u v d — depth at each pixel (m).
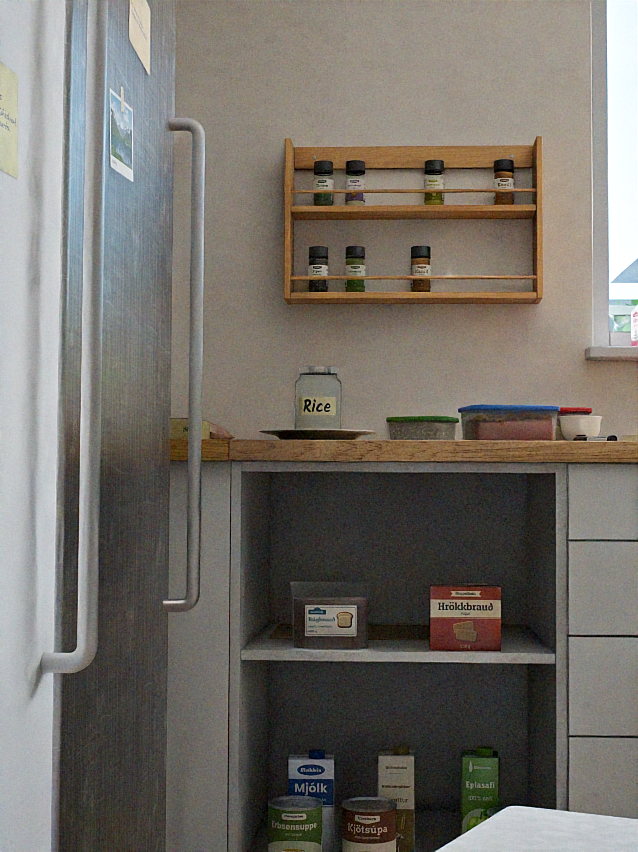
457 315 2.976
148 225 2.057
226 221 3.016
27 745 1.395
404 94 3.009
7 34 1.319
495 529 2.926
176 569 2.416
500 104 2.996
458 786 2.900
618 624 2.347
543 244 2.974
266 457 2.378
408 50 3.014
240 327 3.001
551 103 2.990
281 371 2.991
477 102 2.999
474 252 2.981
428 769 2.906
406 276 2.897
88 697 1.682
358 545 2.940
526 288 2.970
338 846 2.600
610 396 2.947
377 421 2.973
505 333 2.968
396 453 2.365
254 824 2.651
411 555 2.933
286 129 3.020
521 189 2.893
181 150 3.030
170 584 2.415
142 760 2.020
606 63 3.083
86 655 1.444
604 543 2.356
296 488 2.954
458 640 2.417
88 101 1.479
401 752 2.539
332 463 2.411
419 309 2.981
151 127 2.078
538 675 2.674
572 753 2.340
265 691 2.860
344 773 2.915
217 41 3.039
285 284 2.906
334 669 2.928
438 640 2.419
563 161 2.981
